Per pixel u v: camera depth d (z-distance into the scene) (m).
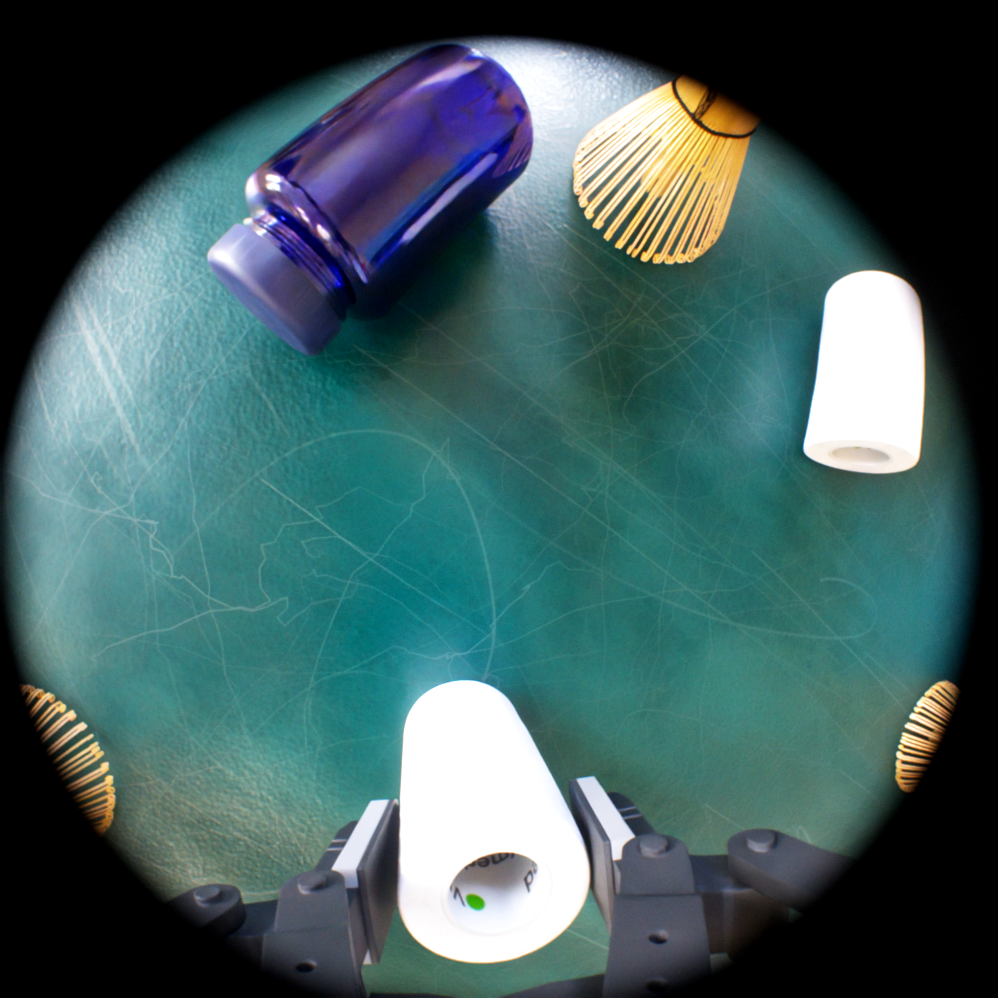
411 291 0.153
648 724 0.173
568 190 0.160
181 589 0.142
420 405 0.154
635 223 0.165
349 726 0.153
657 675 0.174
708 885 0.066
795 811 0.188
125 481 0.137
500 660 0.162
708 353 0.172
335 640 0.151
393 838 0.103
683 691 0.176
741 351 0.175
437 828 0.085
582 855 0.089
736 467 0.176
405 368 0.153
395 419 0.152
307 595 0.149
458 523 0.157
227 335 0.141
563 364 0.161
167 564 0.141
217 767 0.145
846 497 0.186
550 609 0.165
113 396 0.135
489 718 0.128
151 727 0.141
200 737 0.144
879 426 0.141
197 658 0.143
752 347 0.175
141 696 0.140
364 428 0.151
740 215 0.173
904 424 0.138
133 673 0.139
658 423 0.169
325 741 0.152
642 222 0.166
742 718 0.181
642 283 0.166
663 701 0.175
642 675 0.173
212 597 0.144
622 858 0.072
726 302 0.173
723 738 0.180
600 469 0.165
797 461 0.181
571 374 0.162
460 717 0.128
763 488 0.178
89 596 0.136
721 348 0.173
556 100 0.159
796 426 0.180
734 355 0.174
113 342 0.134
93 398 0.134
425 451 0.155
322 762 0.152
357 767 0.154
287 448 0.146
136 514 0.138
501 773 0.098
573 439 0.163
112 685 0.138
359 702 0.154
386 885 0.090
